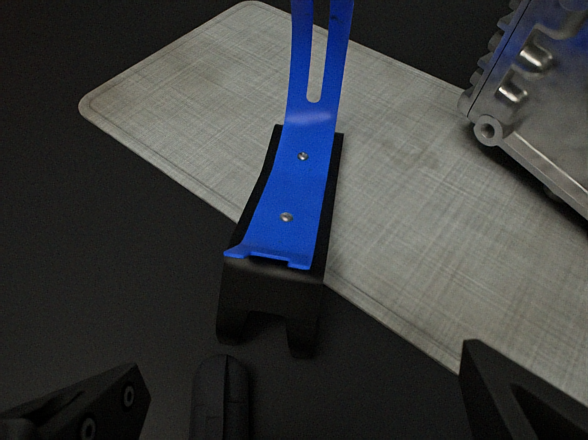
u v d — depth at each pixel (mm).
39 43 376
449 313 230
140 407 122
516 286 241
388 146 304
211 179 283
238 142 304
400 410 204
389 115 323
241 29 389
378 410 204
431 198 277
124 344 220
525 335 224
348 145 304
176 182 284
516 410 94
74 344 220
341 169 290
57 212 268
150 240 257
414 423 200
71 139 306
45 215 267
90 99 329
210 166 290
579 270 247
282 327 227
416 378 213
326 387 209
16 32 386
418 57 372
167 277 243
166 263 248
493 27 403
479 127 275
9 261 247
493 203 275
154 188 281
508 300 235
